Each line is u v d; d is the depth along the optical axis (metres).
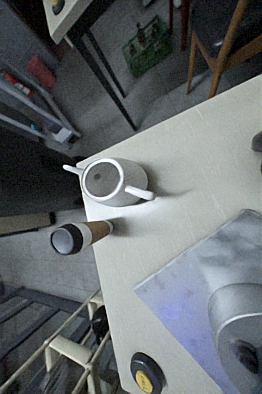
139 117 1.088
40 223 1.358
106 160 0.173
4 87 0.813
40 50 1.588
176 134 0.208
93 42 0.768
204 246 0.169
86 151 1.377
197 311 0.168
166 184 0.210
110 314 0.245
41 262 1.640
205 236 0.177
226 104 0.178
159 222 0.212
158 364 0.197
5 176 0.518
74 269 1.340
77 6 0.389
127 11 1.236
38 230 1.727
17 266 1.940
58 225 1.523
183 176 0.198
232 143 0.172
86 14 0.427
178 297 0.180
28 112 2.127
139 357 0.204
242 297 0.130
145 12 1.133
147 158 0.230
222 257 0.159
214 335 0.126
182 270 0.180
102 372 1.088
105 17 1.381
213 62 0.525
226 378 0.150
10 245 2.105
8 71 1.739
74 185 0.872
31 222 1.285
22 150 0.664
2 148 0.575
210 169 0.182
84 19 0.437
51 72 1.733
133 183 0.167
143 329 0.212
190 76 0.771
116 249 0.248
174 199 0.203
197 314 0.168
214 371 0.155
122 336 0.229
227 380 0.149
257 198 0.156
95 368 0.484
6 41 1.464
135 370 0.199
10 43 1.485
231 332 0.117
